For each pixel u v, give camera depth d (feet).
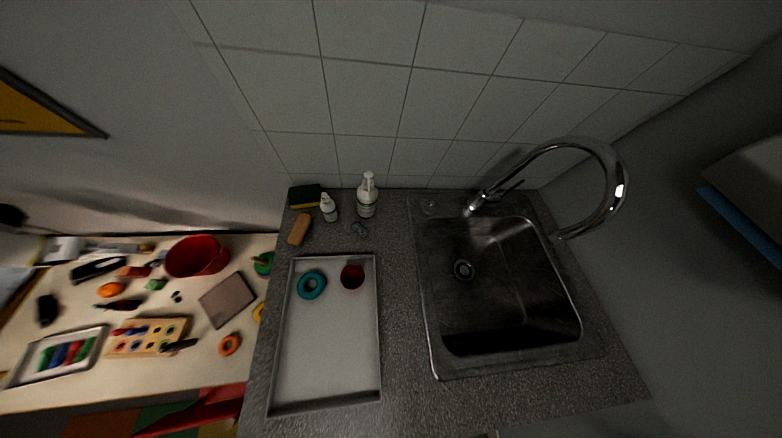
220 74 0.962
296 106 1.147
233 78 0.983
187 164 1.577
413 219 1.919
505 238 2.433
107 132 1.253
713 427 1.216
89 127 1.186
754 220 0.944
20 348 1.981
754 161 0.891
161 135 1.304
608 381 1.452
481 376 1.368
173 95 1.071
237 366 2.123
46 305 2.119
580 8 0.855
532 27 0.878
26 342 2.008
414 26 0.844
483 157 1.718
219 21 0.785
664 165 1.403
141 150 1.409
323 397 1.207
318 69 0.973
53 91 1.008
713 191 1.083
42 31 0.799
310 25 0.816
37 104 1.023
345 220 1.831
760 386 1.072
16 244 1.429
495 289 2.234
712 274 1.215
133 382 1.964
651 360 1.473
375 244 1.751
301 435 1.120
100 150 1.383
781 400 1.019
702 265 1.251
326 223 1.791
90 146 1.344
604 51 0.992
